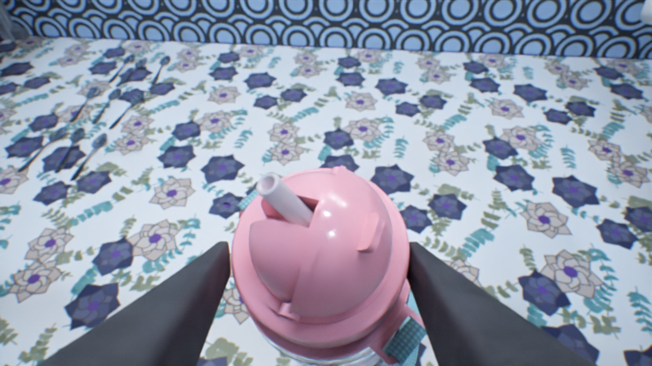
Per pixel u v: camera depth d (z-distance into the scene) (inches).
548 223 25.56
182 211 26.64
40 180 28.90
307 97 36.09
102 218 26.30
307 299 4.51
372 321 5.04
